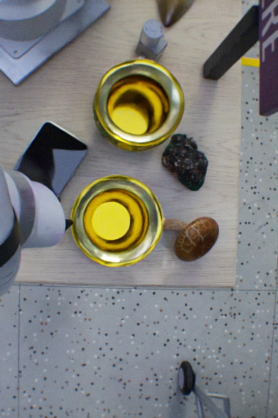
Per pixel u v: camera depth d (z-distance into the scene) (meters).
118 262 0.533
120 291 1.583
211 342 1.625
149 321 1.595
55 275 0.621
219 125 0.657
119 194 0.624
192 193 0.650
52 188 0.613
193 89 0.653
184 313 1.613
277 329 1.661
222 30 0.661
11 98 0.617
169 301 1.606
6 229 0.280
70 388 1.552
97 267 0.630
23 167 0.608
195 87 0.653
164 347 1.601
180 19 0.652
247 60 1.663
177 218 0.646
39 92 0.622
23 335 1.534
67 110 0.627
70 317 1.558
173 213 0.646
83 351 1.561
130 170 0.638
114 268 0.633
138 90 0.627
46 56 0.614
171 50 0.649
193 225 0.592
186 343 1.612
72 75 0.629
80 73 0.631
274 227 1.665
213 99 0.657
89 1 0.624
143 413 1.586
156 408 1.593
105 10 0.628
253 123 1.661
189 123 0.651
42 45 0.614
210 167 0.654
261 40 0.449
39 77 0.623
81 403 1.556
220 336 1.630
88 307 1.567
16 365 1.528
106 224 0.631
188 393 1.503
